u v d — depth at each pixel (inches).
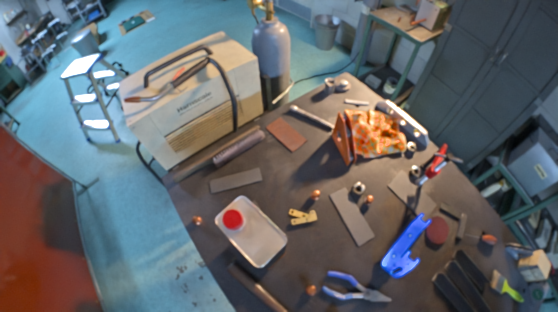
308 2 98.83
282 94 42.14
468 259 15.95
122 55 101.72
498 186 42.05
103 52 108.26
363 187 21.18
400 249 17.40
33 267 21.71
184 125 31.20
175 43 101.54
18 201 25.50
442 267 16.61
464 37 36.28
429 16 44.55
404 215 19.97
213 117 32.90
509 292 13.01
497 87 34.78
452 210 19.42
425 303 14.99
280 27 32.56
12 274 15.83
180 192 22.07
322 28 81.31
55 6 146.85
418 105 60.16
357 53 81.15
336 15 85.87
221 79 28.61
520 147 34.68
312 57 88.62
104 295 40.90
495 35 29.05
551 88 21.65
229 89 26.45
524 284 13.00
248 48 93.68
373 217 20.12
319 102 28.28
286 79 41.09
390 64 78.42
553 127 30.90
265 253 12.02
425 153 23.76
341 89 29.05
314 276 17.51
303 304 16.20
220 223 13.01
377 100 28.46
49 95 91.17
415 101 60.41
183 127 30.35
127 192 57.75
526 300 11.77
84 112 78.37
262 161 23.85
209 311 41.56
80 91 87.84
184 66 29.43
